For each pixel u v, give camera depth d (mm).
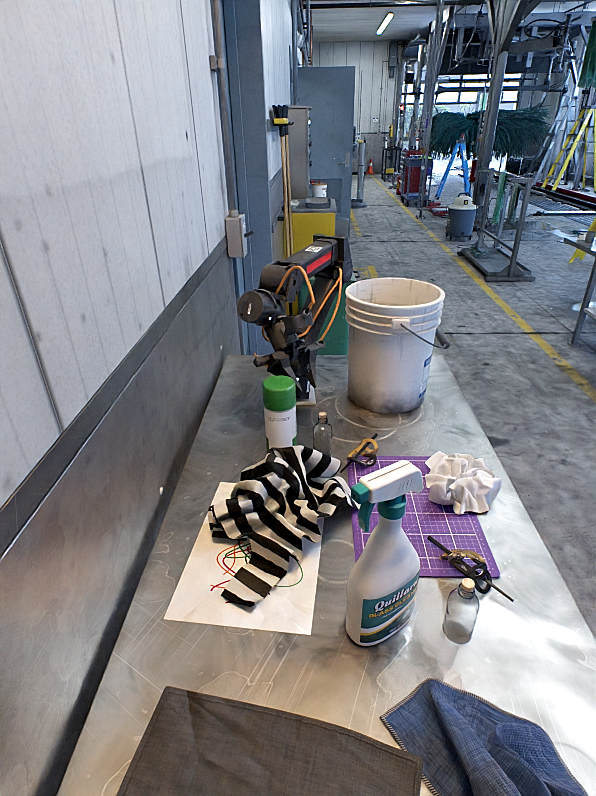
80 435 566
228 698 577
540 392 3005
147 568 749
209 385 1251
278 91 3441
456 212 6606
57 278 520
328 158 6542
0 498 426
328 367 1354
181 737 540
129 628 660
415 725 545
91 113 597
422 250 6348
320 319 1154
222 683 593
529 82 14598
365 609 589
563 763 510
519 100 14744
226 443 1039
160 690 587
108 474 647
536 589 704
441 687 573
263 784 500
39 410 486
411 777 502
